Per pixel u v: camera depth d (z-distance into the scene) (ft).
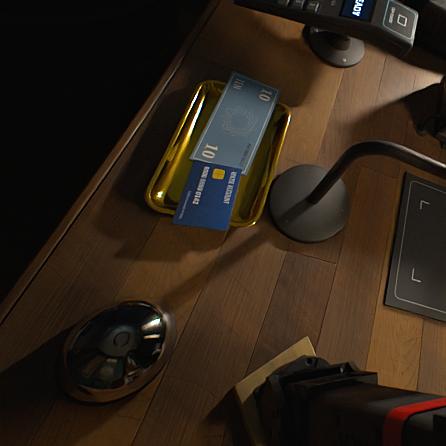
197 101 1.894
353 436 0.897
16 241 3.961
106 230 1.563
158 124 1.808
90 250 1.519
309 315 1.723
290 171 1.934
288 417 1.177
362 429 0.868
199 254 1.649
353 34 2.214
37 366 1.348
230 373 1.530
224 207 1.718
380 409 0.851
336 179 1.692
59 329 1.401
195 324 1.548
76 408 1.343
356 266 1.901
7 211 4.030
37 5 3.028
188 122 1.836
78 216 1.550
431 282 2.024
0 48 3.248
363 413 0.884
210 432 1.444
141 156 1.722
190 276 1.605
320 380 1.257
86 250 1.515
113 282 1.505
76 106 4.042
